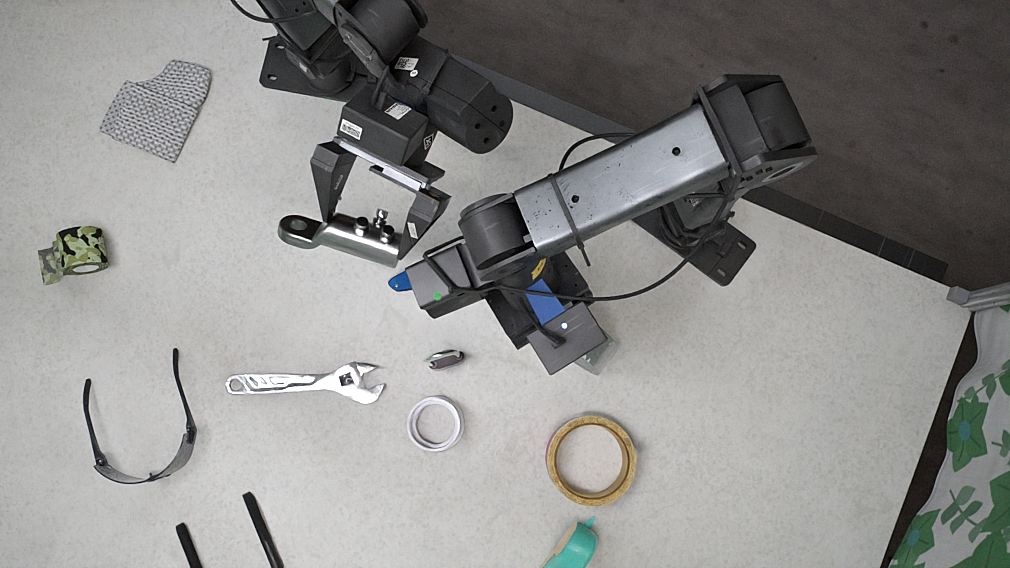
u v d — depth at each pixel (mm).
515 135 1074
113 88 1085
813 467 1007
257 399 1021
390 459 1009
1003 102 1822
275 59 1080
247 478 1006
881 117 1817
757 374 1025
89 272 1038
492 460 1009
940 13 1855
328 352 1030
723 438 1013
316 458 1009
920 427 1015
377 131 675
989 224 1778
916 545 958
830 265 1047
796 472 1006
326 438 1013
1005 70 1834
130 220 1057
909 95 1825
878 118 1816
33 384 1024
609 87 1828
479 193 1062
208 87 1085
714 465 1008
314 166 778
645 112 1819
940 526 933
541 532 995
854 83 1829
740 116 619
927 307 1038
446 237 1053
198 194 1062
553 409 1019
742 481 1005
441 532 996
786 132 645
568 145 1072
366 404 1020
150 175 1066
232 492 1003
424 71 720
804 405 1019
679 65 1836
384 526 997
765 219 1056
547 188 652
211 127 1076
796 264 1047
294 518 998
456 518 998
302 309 1038
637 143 634
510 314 830
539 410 1018
